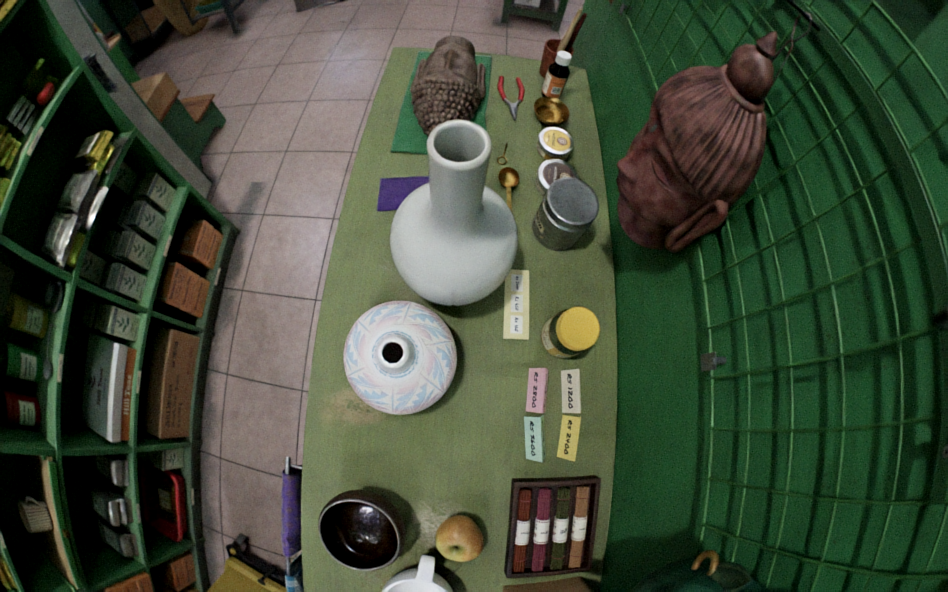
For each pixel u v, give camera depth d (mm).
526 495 433
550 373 518
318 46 1693
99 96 436
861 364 132
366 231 570
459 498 444
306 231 1299
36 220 395
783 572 128
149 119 837
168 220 847
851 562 71
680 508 297
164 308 1050
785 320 207
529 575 386
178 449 856
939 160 63
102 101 455
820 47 149
